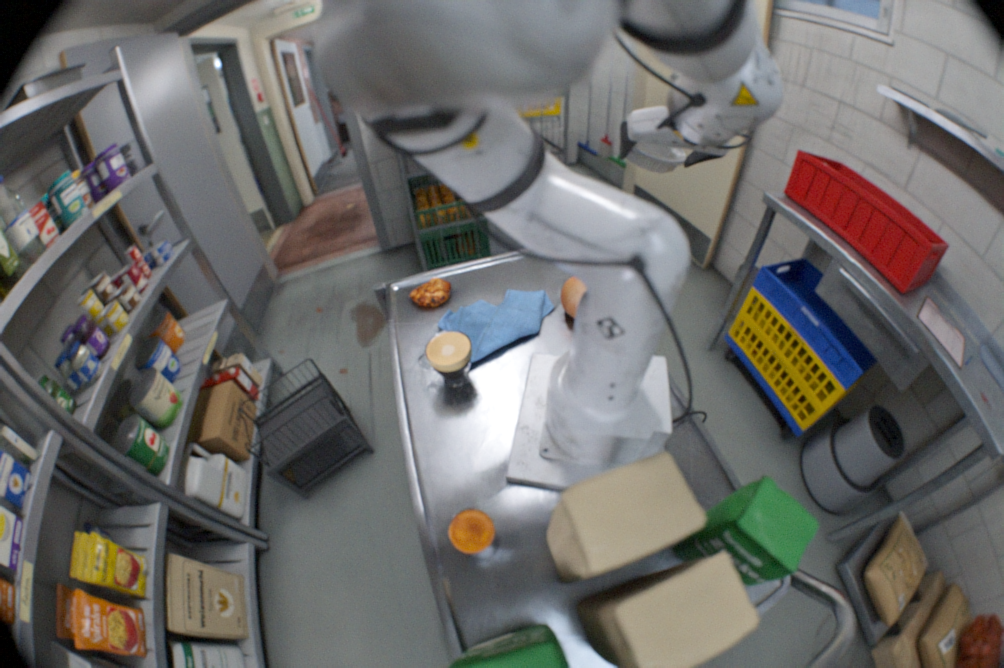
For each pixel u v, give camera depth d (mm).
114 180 455
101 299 509
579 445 364
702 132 228
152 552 450
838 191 712
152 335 827
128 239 799
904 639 415
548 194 242
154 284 687
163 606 416
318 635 819
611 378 295
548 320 565
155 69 588
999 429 251
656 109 274
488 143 203
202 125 1115
